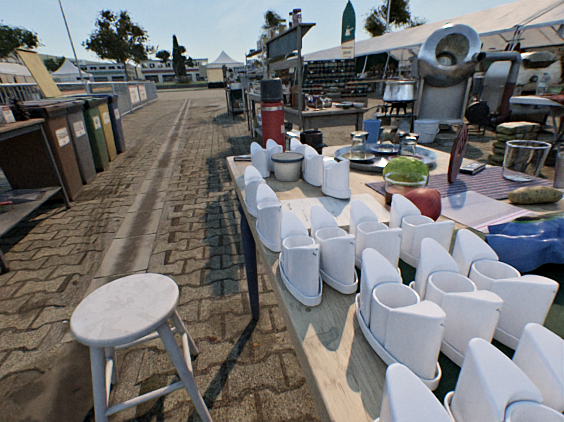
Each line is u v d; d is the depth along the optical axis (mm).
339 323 357
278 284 429
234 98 9685
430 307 264
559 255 396
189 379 928
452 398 249
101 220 2550
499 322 319
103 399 845
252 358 1230
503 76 5295
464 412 227
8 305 1596
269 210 484
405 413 188
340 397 275
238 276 1739
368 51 15273
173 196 3019
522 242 415
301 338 339
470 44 4591
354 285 394
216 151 4811
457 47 5154
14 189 2778
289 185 816
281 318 1423
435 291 313
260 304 1517
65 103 2985
